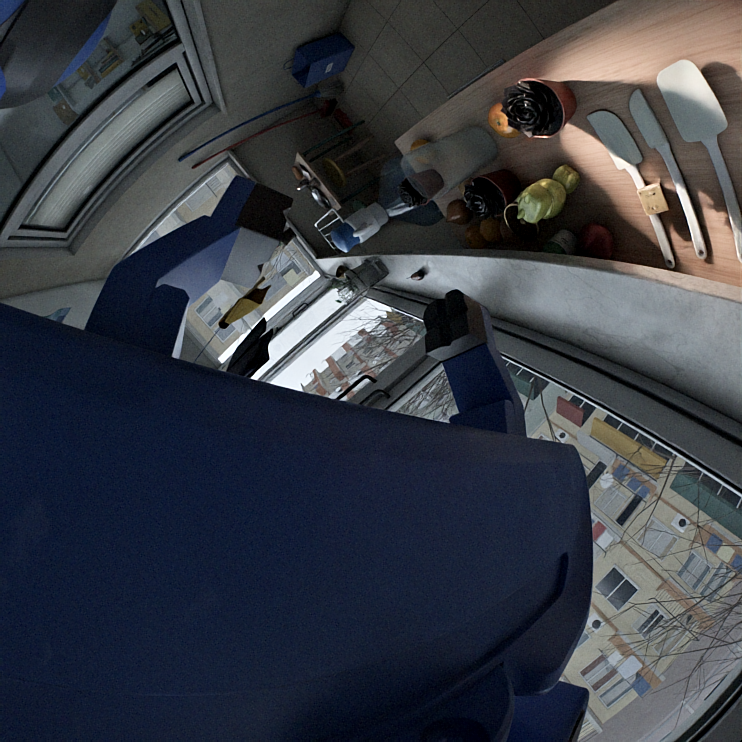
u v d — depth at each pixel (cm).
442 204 73.1
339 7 76.7
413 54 92.0
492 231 58.2
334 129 215.3
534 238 44.2
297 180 225.5
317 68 116.2
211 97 117.8
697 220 17.8
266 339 108.7
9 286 73.8
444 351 9.1
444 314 9.2
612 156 23.8
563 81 20.6
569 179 31.8
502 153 42.1
